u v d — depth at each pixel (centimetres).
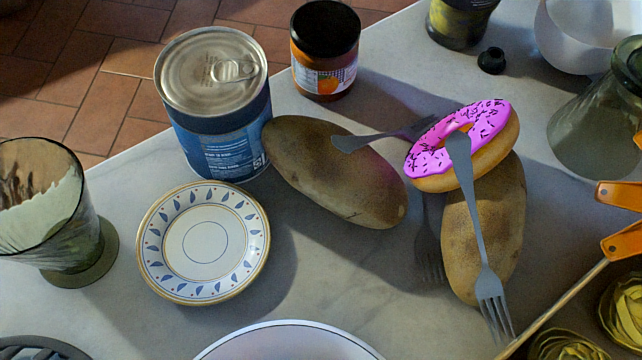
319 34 48.0
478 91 55.2
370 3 184.6
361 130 52.7
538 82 55.9
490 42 58.4
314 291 45.0
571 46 50.7
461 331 43.7
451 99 54.7
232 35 43.7
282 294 44.9
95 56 171.5
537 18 53.6
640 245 41.2
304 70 50.3
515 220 42.4
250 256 45.1
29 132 157.6
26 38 174.5
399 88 55.2
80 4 181.9
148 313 44.0
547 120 53.7
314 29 48.3
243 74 41.8
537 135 52.8
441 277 44.1
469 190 40.0
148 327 43.4
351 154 42.9
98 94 164.5
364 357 39.9
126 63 170.4
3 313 43.8
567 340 41.5
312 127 43.1
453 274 42.6
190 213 47.4
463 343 43.2
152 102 163.5
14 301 44.2
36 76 167.5
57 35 175.3
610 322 42.4
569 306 44.4
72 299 44.4
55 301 44.3
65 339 42.9
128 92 165.1
